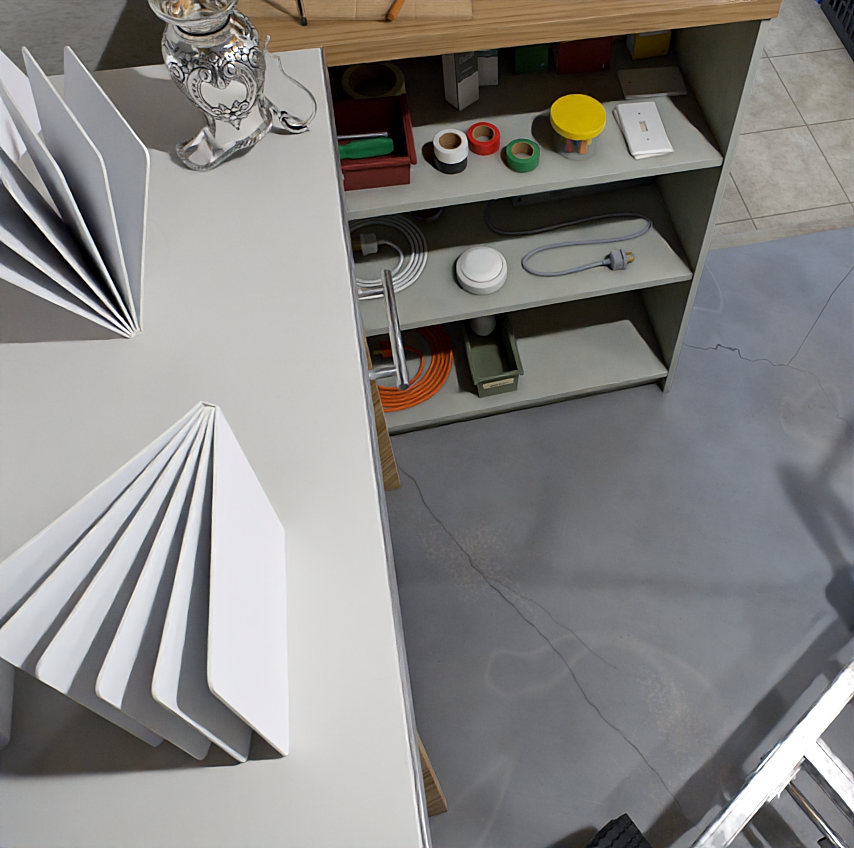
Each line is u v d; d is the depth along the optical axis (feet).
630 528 5.243
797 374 5.975
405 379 2.470
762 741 4.613
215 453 1.417
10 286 2.201
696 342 6.066
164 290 2.229
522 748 4.507
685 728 4.622
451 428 5.539
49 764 1.605
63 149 2.011
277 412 2.054
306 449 2.005
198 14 2.175
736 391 5.859
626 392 5.790
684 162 4.073
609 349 5.661
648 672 4.772
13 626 1.252
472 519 5.201
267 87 2.693
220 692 1.257
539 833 4.294
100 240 2.067
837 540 5.298
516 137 4.085
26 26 3.720
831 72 7.898
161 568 1.349
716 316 6.209
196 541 1.372
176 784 1.602
